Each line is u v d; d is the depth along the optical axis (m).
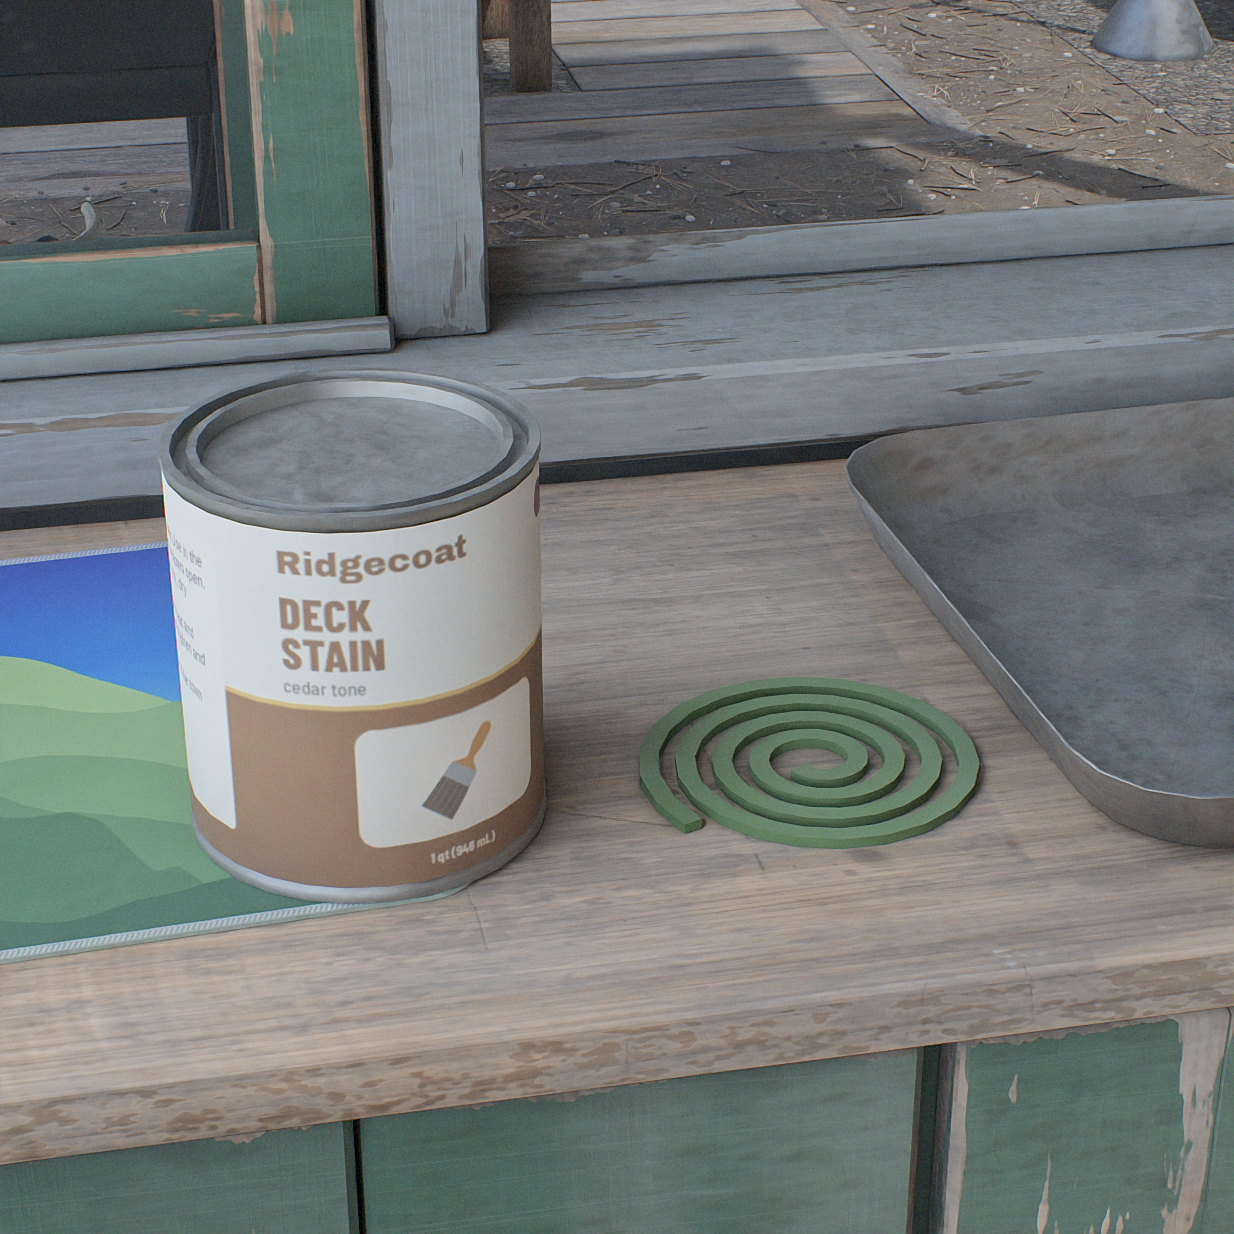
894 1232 0.770
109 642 0.900
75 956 0.733
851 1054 0.726
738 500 1.008
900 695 0.861
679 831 0.792
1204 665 0.884
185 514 0.721
